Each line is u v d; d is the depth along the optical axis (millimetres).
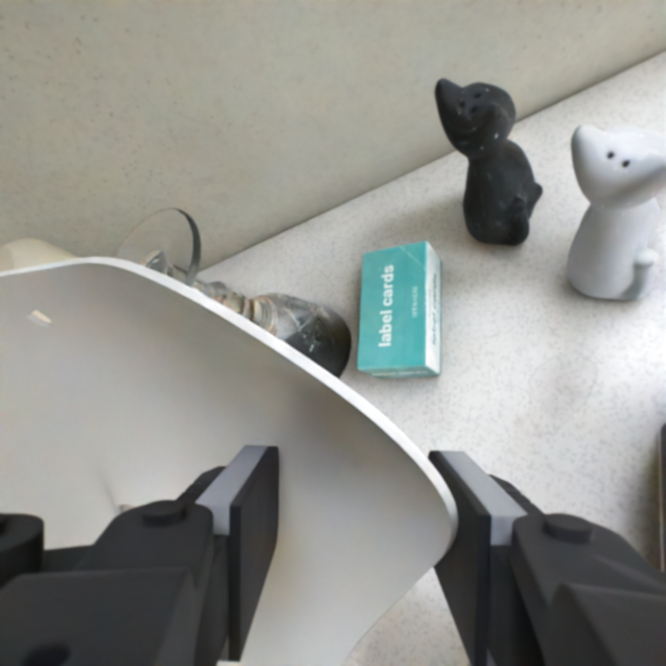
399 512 78
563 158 285
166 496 123
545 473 245
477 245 301
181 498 74
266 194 356
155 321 92
